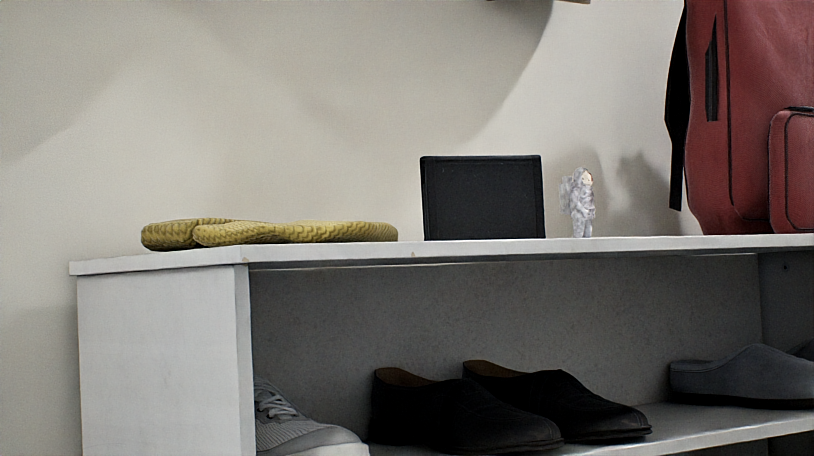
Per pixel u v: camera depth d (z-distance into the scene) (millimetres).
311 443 1219
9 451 1361
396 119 1691
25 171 1391
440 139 1732
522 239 1327
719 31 1808
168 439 1247
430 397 1490
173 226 1318
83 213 1427
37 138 1401
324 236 1276
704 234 1847
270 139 1576
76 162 1426
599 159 1908
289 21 1602
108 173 1447
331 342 1585
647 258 1926
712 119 1806
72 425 1404
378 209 1665
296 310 1558
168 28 1503
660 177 1984
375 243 1216
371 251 1213
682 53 1905
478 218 1387
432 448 1466
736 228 1811
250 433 1153
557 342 1807
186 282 1218
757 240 1549
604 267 1871
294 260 1163
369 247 1212
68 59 1428
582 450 1422
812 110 1785
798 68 1856
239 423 1148
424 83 1722
